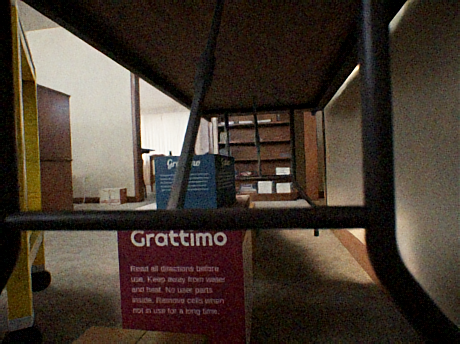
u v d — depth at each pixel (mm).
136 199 3762
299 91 1302
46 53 3919
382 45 226
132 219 261
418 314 227
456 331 227
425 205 597
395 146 741
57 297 883
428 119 573
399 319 685
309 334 640
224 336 533
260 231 1741
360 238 1100
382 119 226
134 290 547
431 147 565
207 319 536
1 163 280
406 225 692
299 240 1483
